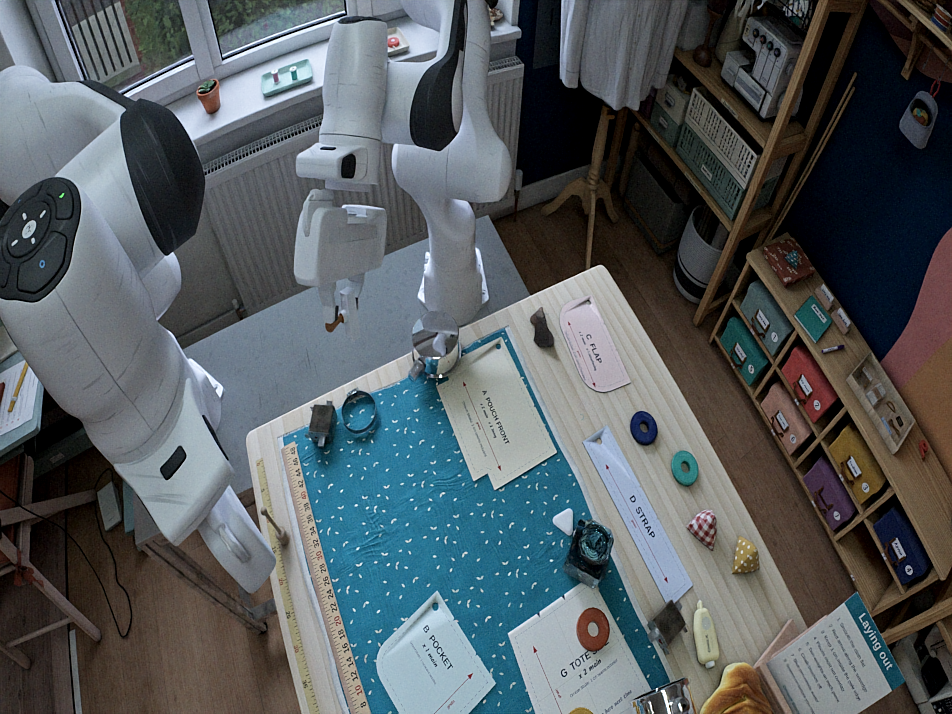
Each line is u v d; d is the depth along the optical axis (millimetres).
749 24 1553
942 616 1227
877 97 1370
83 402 231
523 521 857
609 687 729
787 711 676
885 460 1430
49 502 1331
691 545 846
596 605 792
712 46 1933
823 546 1775
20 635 1361
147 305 267
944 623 1234
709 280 2210
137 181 281
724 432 2017
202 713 1381
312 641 736
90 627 1382
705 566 828
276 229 1807
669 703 627
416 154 911
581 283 1124
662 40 1724
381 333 1176
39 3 1040
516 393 977
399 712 696
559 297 1100
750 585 811
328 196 569
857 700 591
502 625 772
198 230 1709
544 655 751
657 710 629
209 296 1924
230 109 1526
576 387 993
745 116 1667
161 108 302
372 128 586
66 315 201
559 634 768
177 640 1483
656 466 919
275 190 1700
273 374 1106
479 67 918
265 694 1444
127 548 1611
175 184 302
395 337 1173
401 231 2159
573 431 946
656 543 845
